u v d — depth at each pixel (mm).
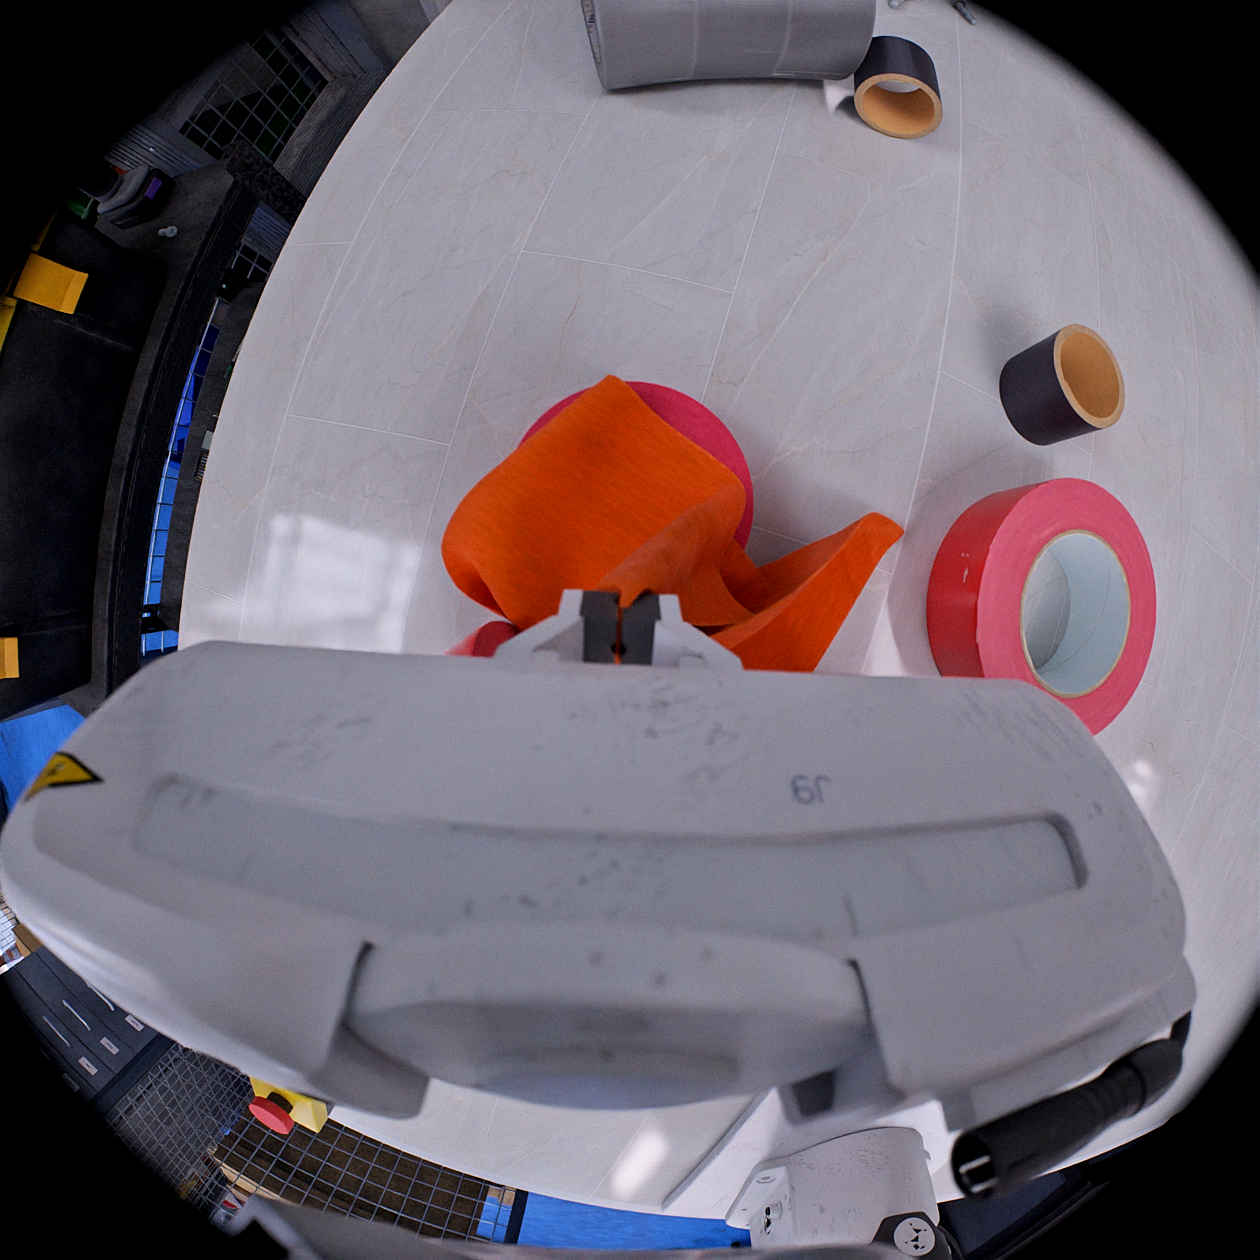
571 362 235
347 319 236
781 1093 58
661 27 140
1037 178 196
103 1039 715
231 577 258
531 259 228
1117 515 182
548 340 234
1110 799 64
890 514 236
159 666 76
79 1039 650
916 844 63
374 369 239
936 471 232
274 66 427
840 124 204
